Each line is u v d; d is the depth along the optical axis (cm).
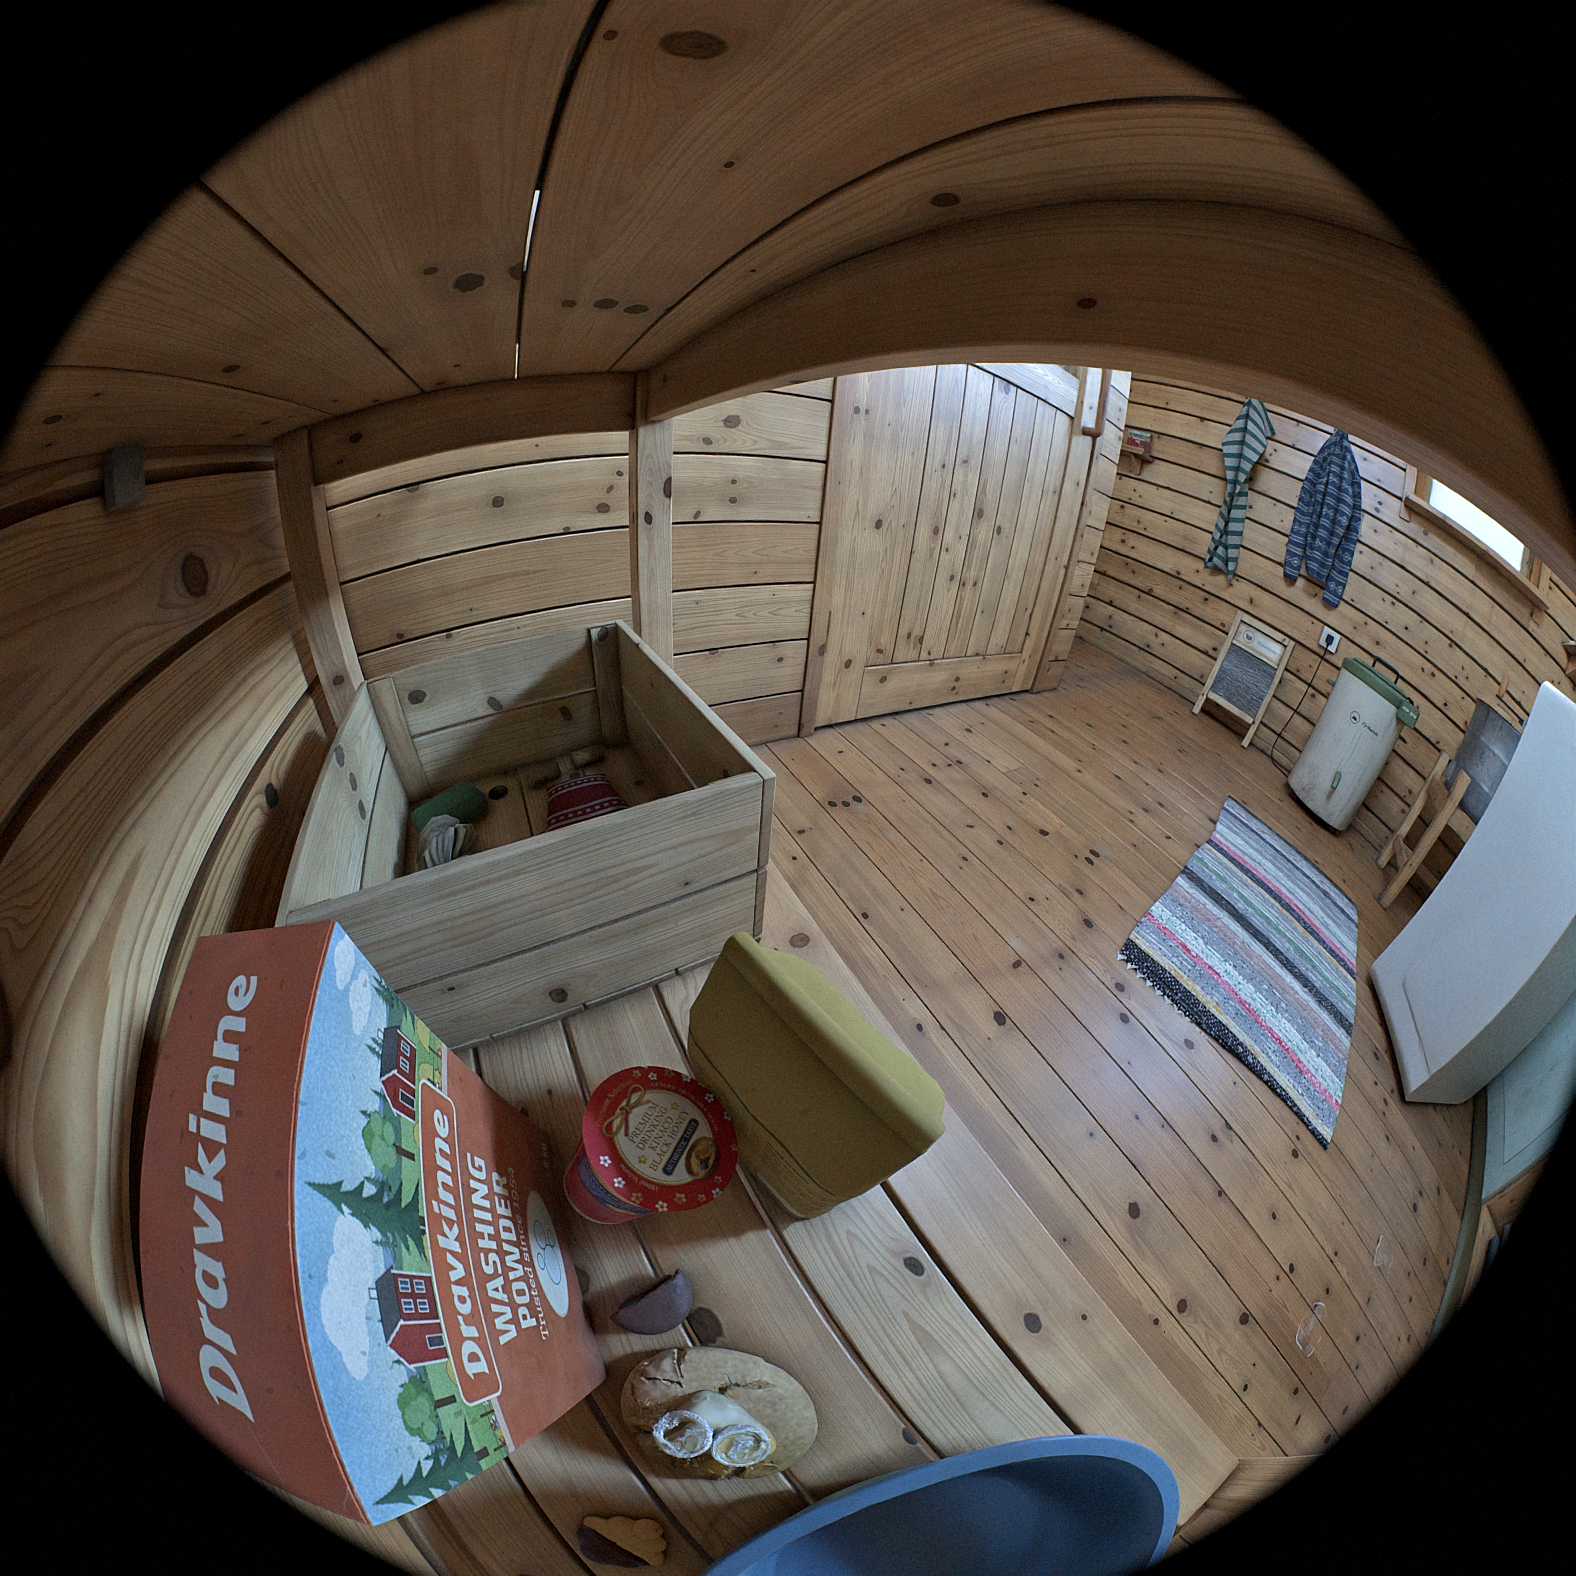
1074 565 120.0
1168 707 162.3
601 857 25.1
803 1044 16.5
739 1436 8.9
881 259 11.7
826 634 97.2
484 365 26.0
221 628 21.5
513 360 26.8
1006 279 8.4
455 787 45.6
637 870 27.1
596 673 51.7
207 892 18.2
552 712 51.8
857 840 84.9
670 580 55.4
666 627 58.9
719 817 28.0
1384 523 58.4
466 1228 10.6
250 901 23.5
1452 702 50.6
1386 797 89.0
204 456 13.1
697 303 19.7
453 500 51.4
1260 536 116.2
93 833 7.6
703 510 70.9
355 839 28.7
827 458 73.5
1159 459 144.5
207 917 17.6
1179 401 118.5
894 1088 14.2
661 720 43.3
